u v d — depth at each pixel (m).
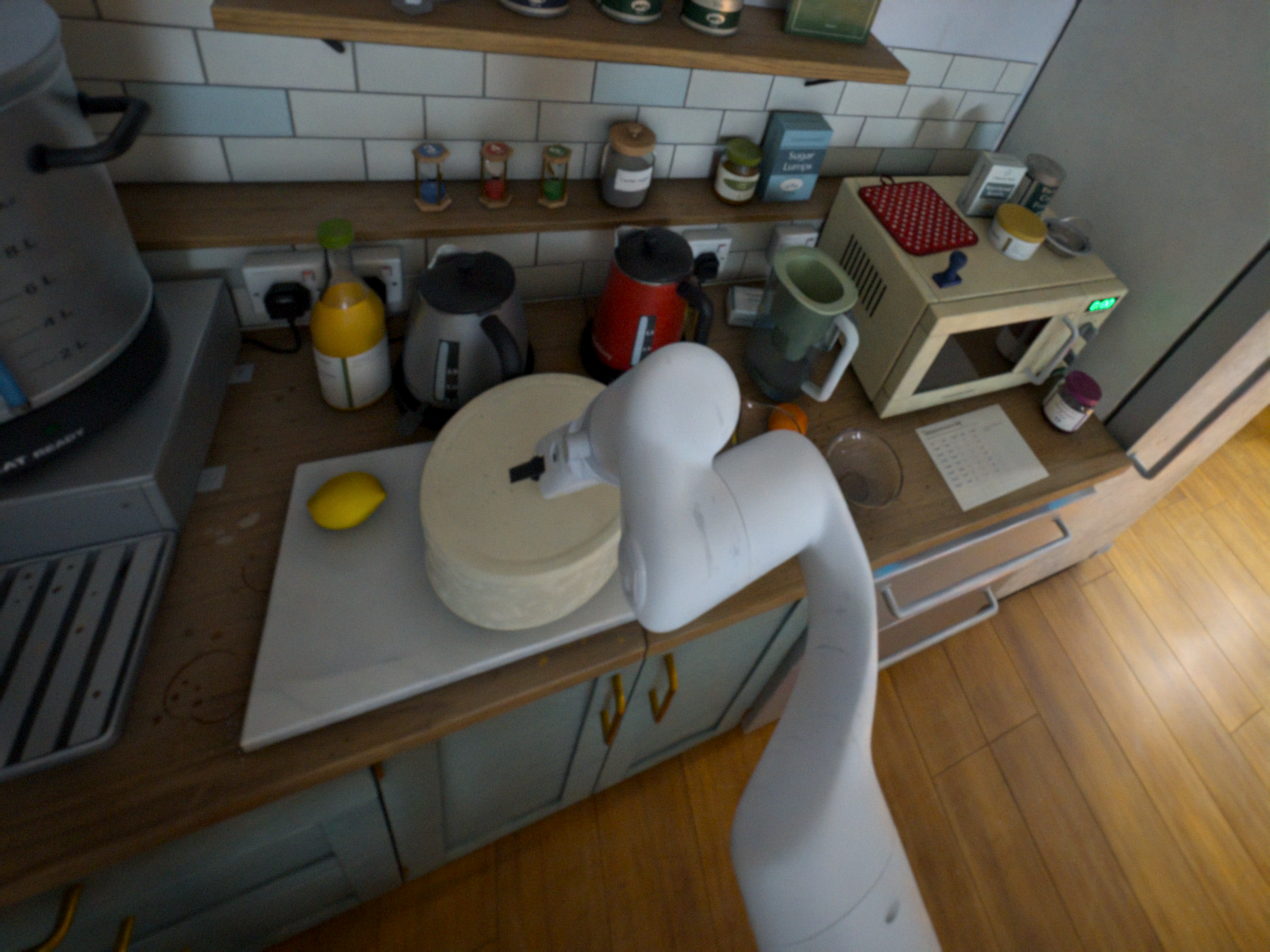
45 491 0.595
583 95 0.997
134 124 0.551
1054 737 1.589
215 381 0.789
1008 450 1.134
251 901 0.798
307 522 0.717
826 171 1.327
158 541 0.668
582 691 0.833
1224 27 1.067
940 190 1.260
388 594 0.687
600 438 0.423
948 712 1.563
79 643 0.592
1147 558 2.088
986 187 1.168
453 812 0.934
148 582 0.641
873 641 0.370
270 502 0.744
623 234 0.981
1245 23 1.038
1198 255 1.106
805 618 1.023
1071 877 1.383
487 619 0.680
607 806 1.257
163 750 0.572
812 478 0.402
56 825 0.523
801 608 0.978
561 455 0.474
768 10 1.025
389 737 0.621
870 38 1.065
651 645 0.745
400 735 0.624
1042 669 1.710
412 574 0.708
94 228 0.574
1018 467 1.110
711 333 1.145
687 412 0.382
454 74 0.897
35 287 0.533
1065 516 1.247
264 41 0.780
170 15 0.727
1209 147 1.089
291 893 0.842
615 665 0.733
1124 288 1.177
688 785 1.316
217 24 0.598
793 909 0.297
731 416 0.397
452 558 0.623
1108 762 1.581
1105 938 1.321
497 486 0.687
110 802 0.540
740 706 1.230
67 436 0.607
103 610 0.616
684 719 1.148
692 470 0.374
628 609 0.743
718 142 1.164
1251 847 1.528
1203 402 1.233
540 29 0.744
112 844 0.524
